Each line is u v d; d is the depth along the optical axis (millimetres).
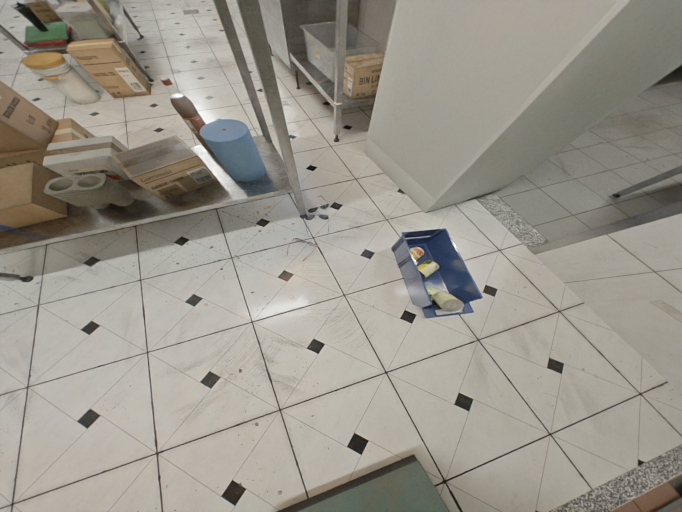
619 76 503
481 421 649
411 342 751
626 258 661
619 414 660
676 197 1076
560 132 685
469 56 538
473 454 614
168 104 1426
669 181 1128
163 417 648
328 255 909
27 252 904
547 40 415
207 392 678
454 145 701
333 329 770
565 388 691
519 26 437
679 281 585
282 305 808
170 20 2103
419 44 631
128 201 707
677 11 376
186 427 637
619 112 1422
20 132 707
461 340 756
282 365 715
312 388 685
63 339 747
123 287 836
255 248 922
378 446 620
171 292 829
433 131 743
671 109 1443
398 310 803
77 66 1658
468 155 677
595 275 752
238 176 743
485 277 867
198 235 950
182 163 646
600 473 597
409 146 880
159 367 710
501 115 544
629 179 1132
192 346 740
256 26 330
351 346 744
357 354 732
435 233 820
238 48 597
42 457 604
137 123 1326
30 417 645
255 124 1331
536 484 586
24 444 616
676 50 483
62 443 618
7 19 2084
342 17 725
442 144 739
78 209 709
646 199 1068
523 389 688
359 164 1170
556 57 416
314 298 822
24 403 661
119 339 749
